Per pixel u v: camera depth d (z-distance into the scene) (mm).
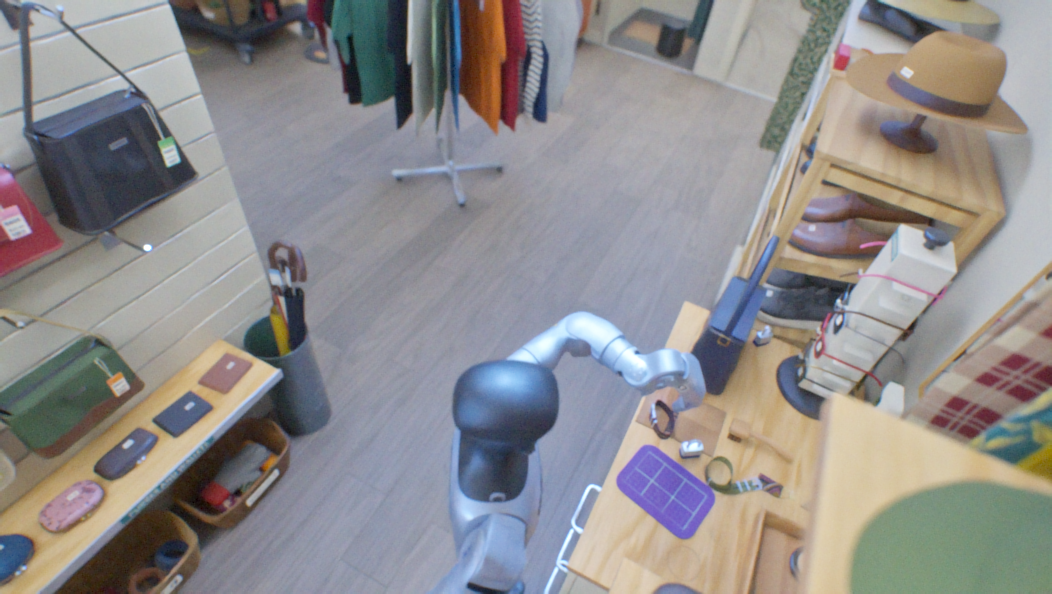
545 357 959
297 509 1828
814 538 347
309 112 3516
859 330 1095
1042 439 471
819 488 375
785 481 1136
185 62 1227
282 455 1815
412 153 3336
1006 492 350
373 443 2024
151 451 1396
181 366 1565
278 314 1726
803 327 1470
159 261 1368
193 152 1333
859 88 1088
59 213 1066
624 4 5223
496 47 2207
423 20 2187
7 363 1143
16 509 1266
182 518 1763
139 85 1158
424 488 1932
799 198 1174
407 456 2006
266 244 2655
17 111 995
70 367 1178
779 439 1205
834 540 347
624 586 767
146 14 1116
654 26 5360
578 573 969
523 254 2833
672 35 4696
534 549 1836
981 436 535
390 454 2003
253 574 1679
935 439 411
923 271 971
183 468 1390
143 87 1167
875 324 1047
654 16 5575
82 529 1254
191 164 1219
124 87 1133
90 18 1032
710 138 3937
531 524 807
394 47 2152
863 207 1338
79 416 1213
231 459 1892
